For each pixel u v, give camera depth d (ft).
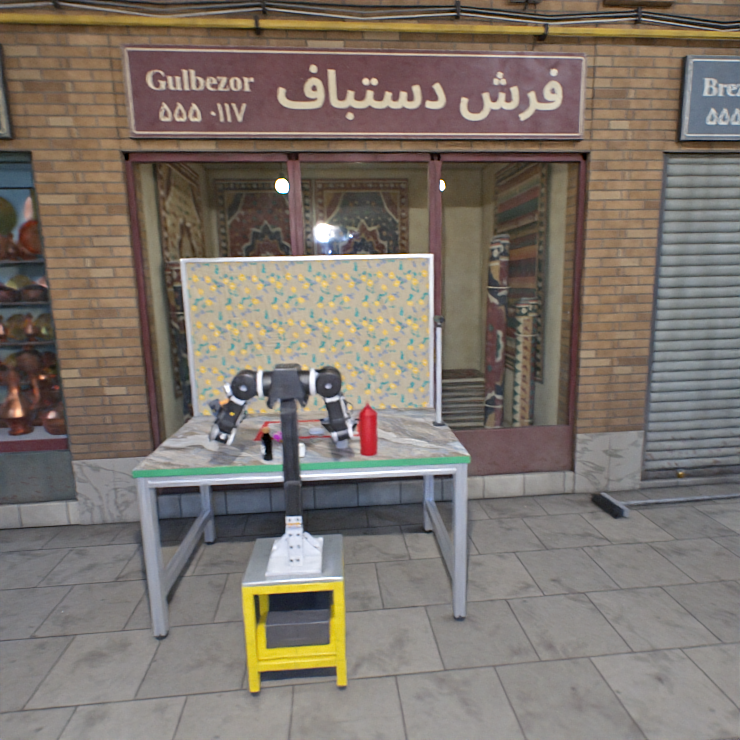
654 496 11.270
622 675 6.183
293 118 9.437
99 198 9.501
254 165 15.940
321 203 16.648
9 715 5.808
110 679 6.312
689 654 6.503
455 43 9.652
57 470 10.440
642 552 8.965
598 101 10.082
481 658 6.519
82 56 9.068
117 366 10.067
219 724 5.621
